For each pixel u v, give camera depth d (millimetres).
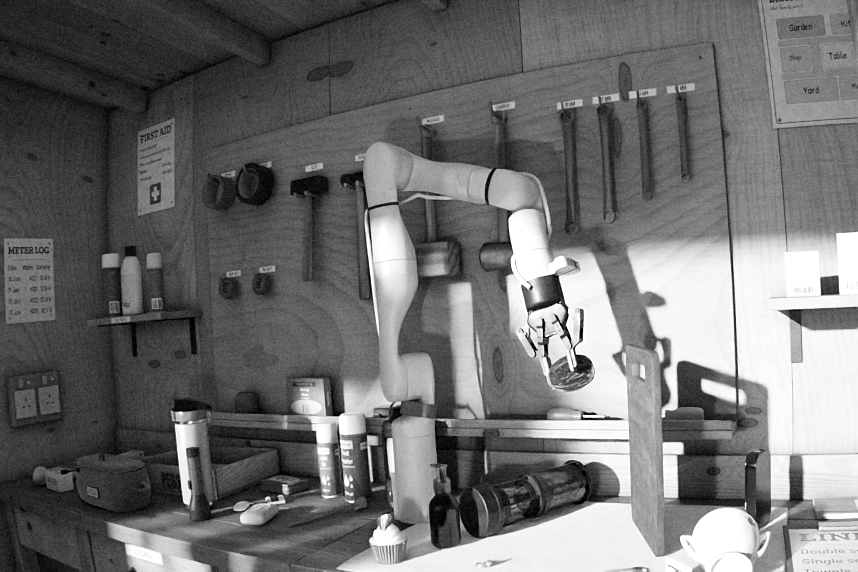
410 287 1432
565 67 1535
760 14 1361
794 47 1339
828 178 1338
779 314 1399
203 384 2081
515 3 1587
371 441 1828
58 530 1633
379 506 1578
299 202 1861
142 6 1472
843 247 1183
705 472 1460
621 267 1516
